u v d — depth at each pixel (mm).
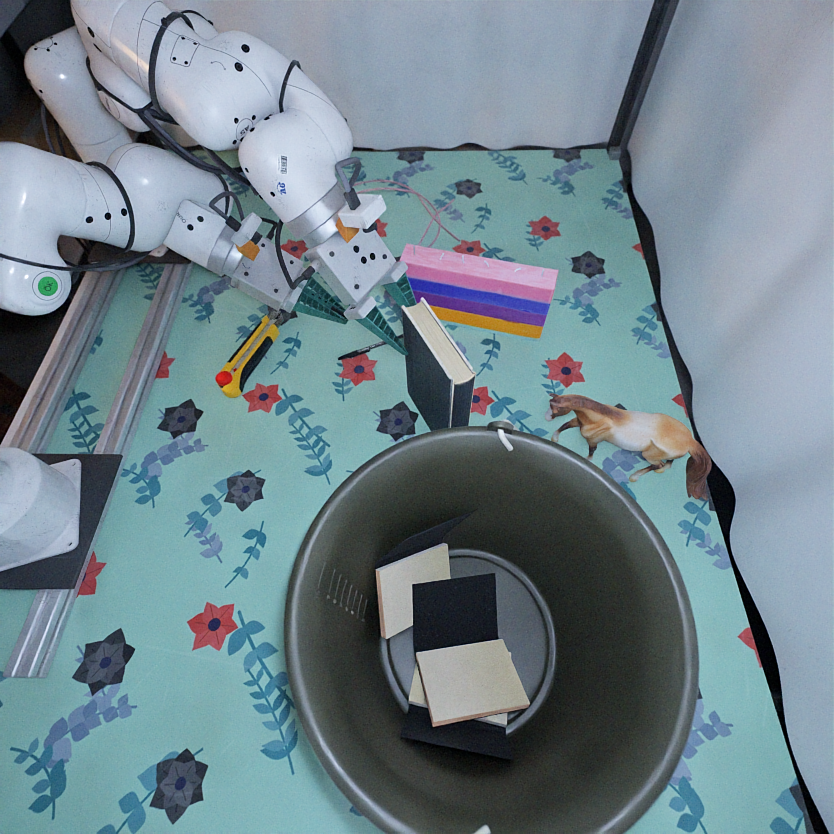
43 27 2292
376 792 348
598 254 926
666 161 890
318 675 391
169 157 617
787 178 577
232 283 747
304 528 679
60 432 762
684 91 822
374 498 474
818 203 538
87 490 675
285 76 521
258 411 773
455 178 1044
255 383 799
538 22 907
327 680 396
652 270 2032
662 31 1755
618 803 342
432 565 595
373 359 818
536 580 626
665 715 369
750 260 639
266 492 706
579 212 984
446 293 790
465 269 748
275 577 648
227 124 524
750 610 836
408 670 586
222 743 561
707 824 520
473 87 1008
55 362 789
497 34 915
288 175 515
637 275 897
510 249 938
